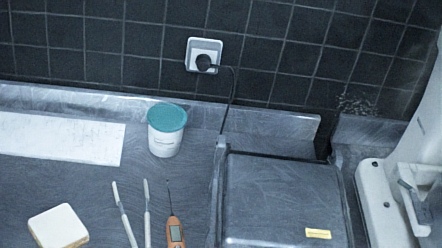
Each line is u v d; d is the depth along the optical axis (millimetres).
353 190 1295
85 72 1288
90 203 1134
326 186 1033
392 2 1154
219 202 968
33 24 1185
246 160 1057
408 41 1227
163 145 1250
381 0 1151
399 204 1182
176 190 1208
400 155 1206
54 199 1123
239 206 958
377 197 1190
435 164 1101
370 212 1154
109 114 1351
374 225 1122
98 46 1234
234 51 1250
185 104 1331
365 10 1170
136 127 1355
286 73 1296
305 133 1402
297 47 1243
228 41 1231
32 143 1225
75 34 1209
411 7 1161
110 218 1111
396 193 1189
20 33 1201
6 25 1183
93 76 1296
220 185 1003
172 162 1277
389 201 1185
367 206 1174
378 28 1203
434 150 1075
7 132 1239
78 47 1235
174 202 1178
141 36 1218
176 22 1194
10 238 1017
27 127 1266
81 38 1217
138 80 1306
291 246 905
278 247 904
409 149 1162
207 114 1354
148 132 1268
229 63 1274
